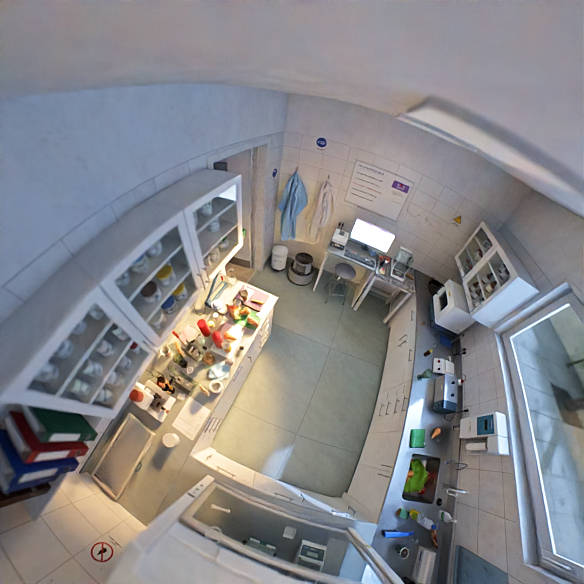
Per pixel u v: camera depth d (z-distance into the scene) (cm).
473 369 147.9
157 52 20.7
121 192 73.4
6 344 33.5
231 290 206.2
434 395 153.6
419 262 254.5
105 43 13.4
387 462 131.7
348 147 186.5
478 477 83.2
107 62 19.8
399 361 217.3
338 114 160.6
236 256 331.5
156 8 9.2
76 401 52.1
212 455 151.6
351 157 194.5
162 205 87.5
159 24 12.1
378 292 332.0
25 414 40.0
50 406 40.5
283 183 256.6
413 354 191.4
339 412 223.2
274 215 298.5
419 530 80.6
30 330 38.6
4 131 22.7
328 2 9.0
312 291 332.9
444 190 169.1
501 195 134.1
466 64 11.6
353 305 325.1
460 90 18.9
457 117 29.2
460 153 132.0
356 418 218.9
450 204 176.2
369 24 11.1
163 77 43.8
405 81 26.4
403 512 89.2
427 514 87.7
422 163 161.6
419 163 163.4
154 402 124.9
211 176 111.8
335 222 272.2
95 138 47.8
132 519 70.2
